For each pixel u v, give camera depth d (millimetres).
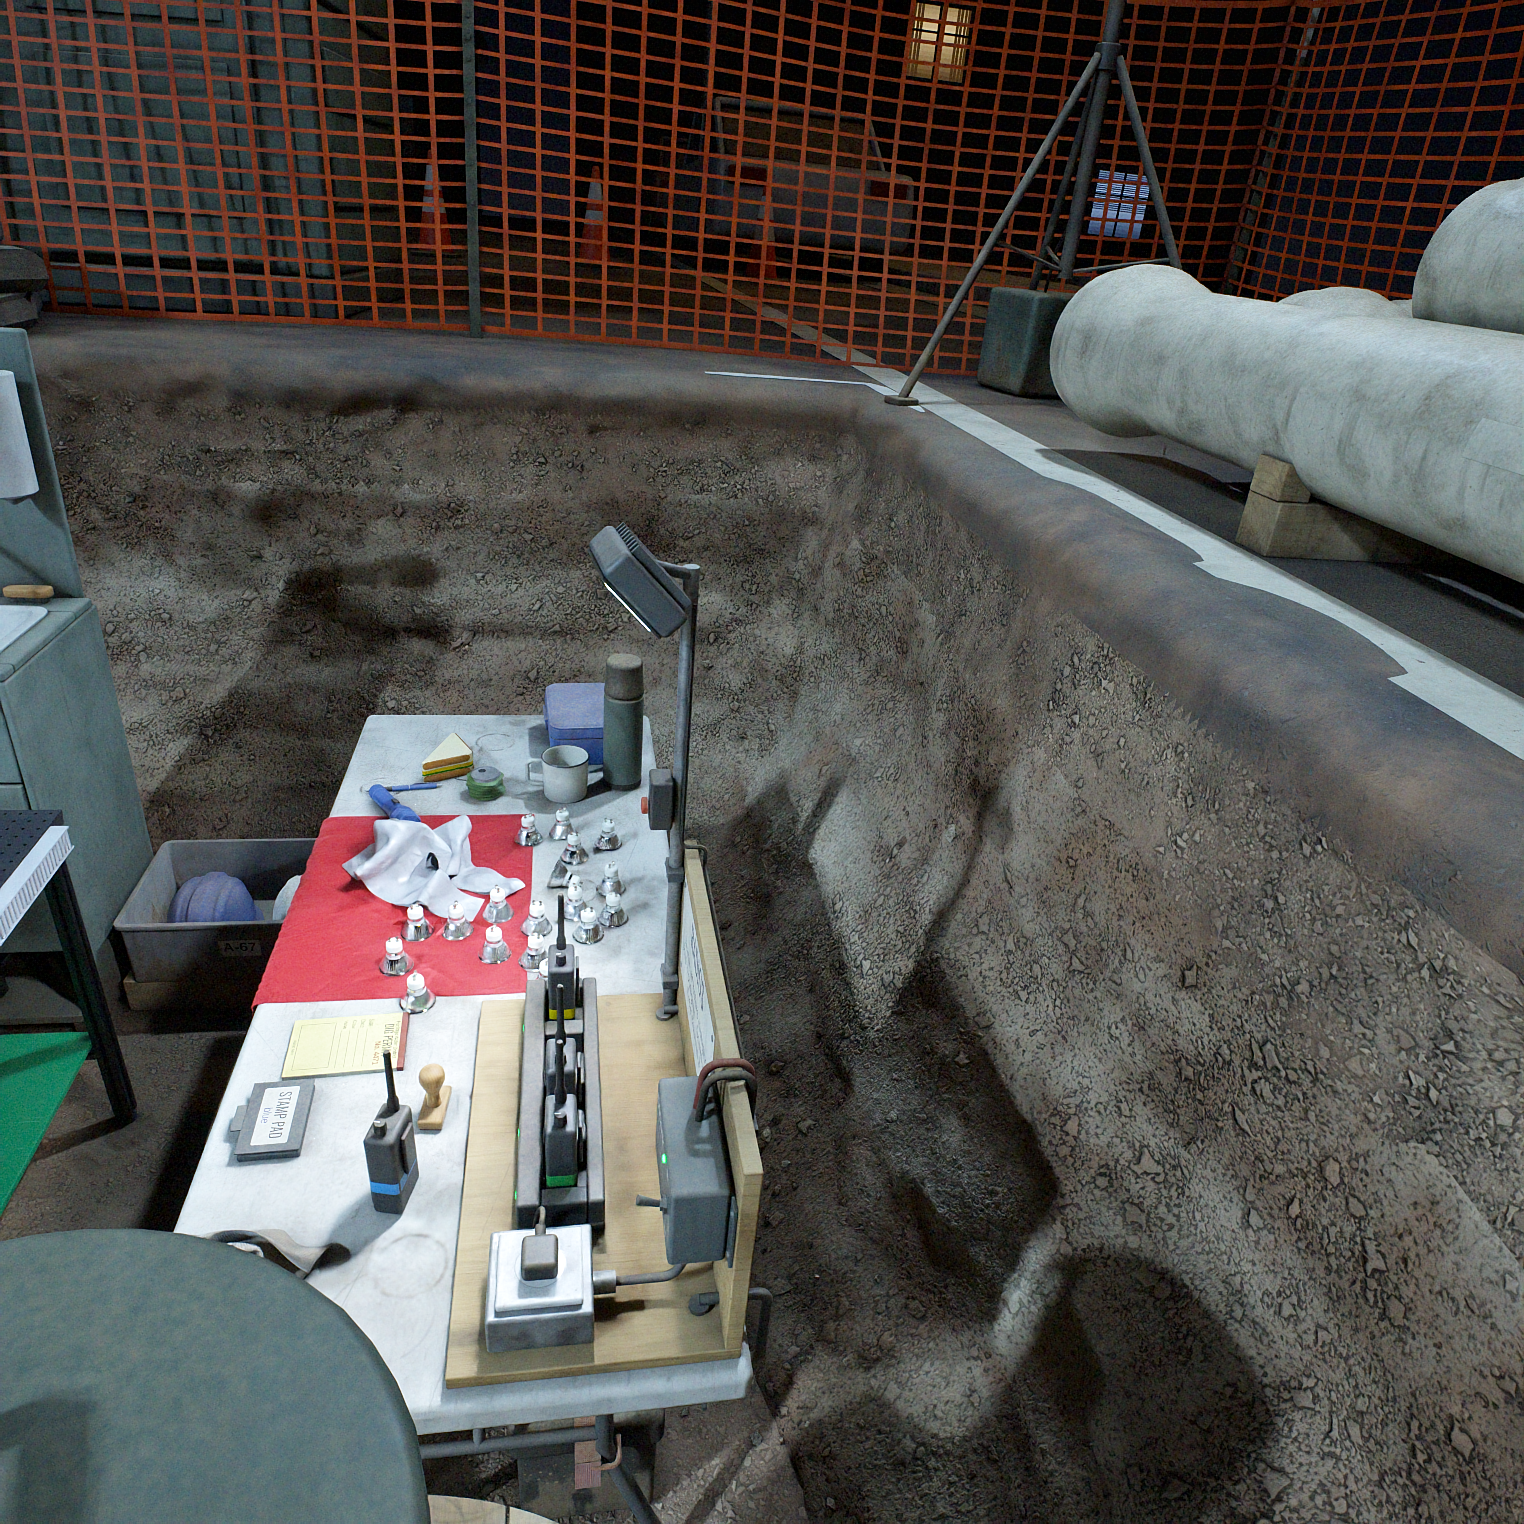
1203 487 2135
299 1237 1094
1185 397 1837
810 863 2502
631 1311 1036
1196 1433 1164
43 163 3155
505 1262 1008
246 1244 1035
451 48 2945
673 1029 1405
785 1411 1670
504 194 3147
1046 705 1697
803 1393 1663
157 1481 339
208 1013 2385
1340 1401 1029
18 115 3106
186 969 2329
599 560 1066
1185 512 1902
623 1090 1299
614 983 1505
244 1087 1269
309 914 1580
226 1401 367
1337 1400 1033
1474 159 2582
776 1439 1652
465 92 2997
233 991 2379
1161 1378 1233
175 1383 370
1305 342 1574
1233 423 1711
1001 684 1837
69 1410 356
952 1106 1710
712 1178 933
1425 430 1309
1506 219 1707
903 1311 1647
